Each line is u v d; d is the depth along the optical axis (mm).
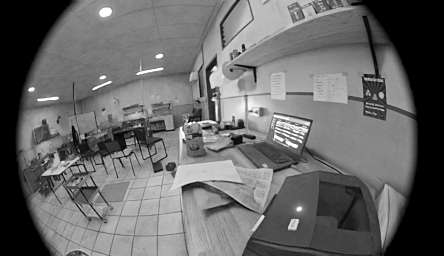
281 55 537
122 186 1449
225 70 1003
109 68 2102
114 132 2626
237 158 597
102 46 1006
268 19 489
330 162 407
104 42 935
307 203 122
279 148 610
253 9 544
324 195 165
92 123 2790
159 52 2456
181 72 5019
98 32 573
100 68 1783
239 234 214
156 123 5470
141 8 640
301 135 468
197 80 3741
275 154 564
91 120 2718
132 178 1711
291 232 92
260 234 117
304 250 57
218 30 1320
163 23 1245
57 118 1447
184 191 380
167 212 1104
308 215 100
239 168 501
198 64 3192
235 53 765
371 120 157
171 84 5114
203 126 1263
